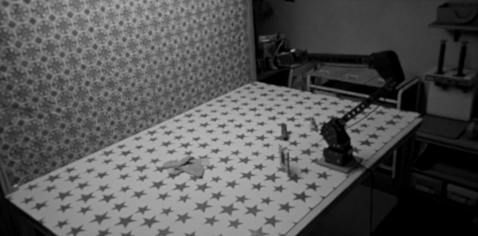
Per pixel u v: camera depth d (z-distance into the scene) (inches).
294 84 135.12
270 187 69.82
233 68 112.92
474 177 114.65
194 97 104.17
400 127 86.80
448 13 107.31
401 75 64.73
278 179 71.88
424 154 121.70
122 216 65.78
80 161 83.56
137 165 80.17
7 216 103.26
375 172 129.88
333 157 73.52
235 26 110.09
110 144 88.72
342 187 68.68
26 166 76.84
